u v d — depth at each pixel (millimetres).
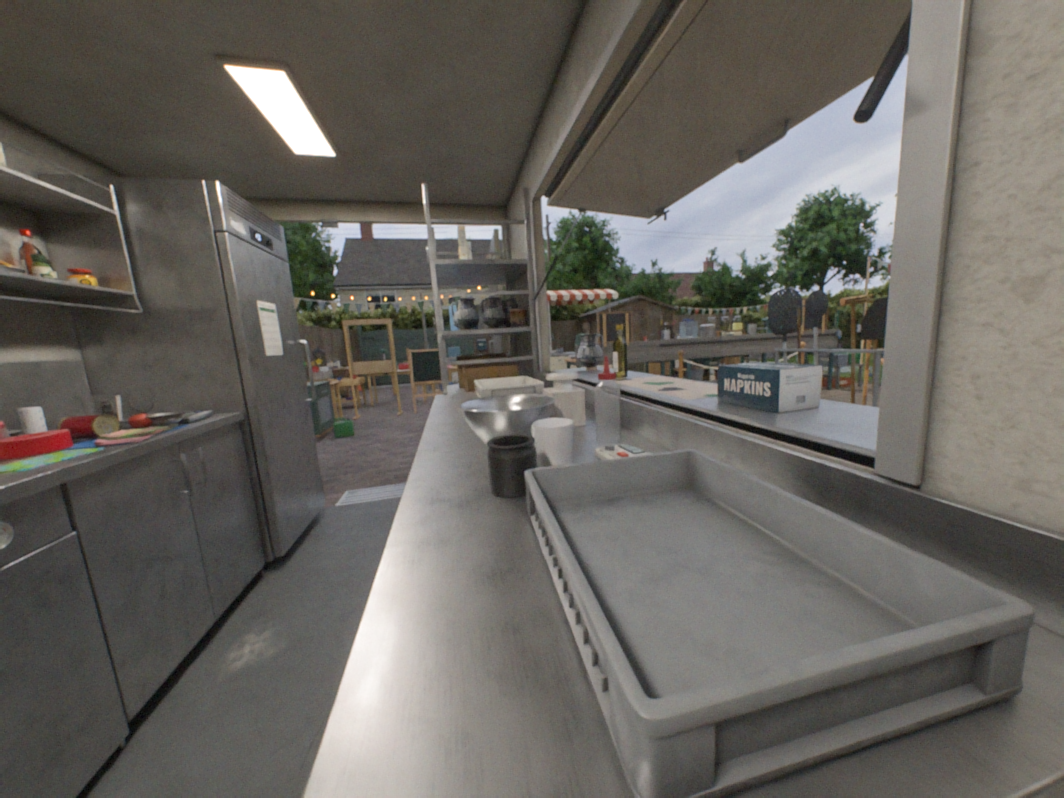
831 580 377
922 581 310
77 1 1032
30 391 1461
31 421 1333
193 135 1679
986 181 336
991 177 333
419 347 11523
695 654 300
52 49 1183
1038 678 273
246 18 1113
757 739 220
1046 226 305
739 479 516
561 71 1372
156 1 1045
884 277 40242
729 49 919
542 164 1727
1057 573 306
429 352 6669
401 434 5063
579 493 591
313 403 4817
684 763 201
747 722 217
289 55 1260
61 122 1539
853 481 460
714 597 363
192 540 1462
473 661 316
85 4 1042
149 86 1366
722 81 1028
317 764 243
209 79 1348
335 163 2001
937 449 388
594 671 283
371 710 278
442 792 224
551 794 220
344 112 1578
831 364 6503
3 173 1233
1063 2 287
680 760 200
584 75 1174
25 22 1086
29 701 892
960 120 349
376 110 1577
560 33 1233
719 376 886
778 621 329
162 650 1278
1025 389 324
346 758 246
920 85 366
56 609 967
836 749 224
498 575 430
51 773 923
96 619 1066
